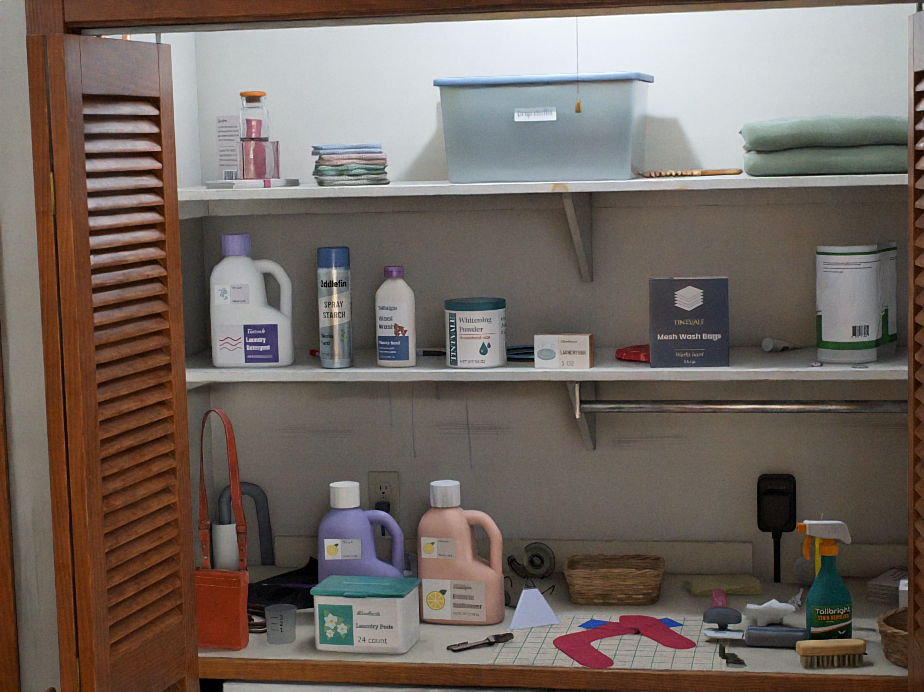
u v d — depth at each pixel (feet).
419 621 11.476
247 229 12.973
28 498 10.325
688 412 11.454
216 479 13.235
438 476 12.926
